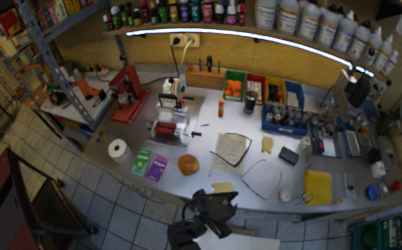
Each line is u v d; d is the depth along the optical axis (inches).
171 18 21.33
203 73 32.71
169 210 49.95
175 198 33.37
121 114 30.67
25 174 52.50
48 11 14.99
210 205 12.64
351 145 24.22
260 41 28.09
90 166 59.35
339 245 33.92
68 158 61.24
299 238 40.00
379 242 18.92
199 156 25.88
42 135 70.32
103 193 52.42
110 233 42.92
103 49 36.66
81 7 19.70
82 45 35.90
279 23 18.68
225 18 22.89
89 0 20.60
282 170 23.60
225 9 21.64
